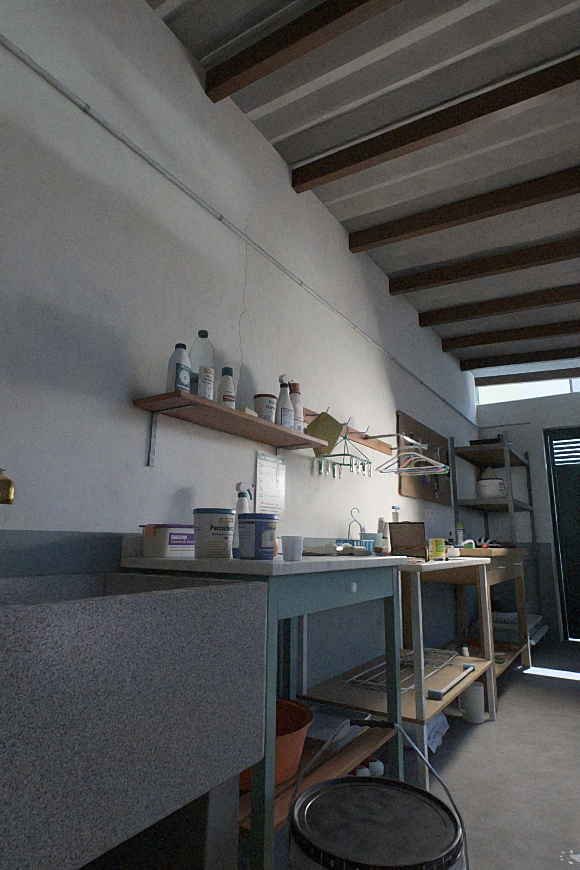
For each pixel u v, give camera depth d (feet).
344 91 7.078
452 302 13.205
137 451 5.116
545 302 12.067
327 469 8.288
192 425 5.835
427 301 13.459
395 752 5.642
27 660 2.117
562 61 6.495
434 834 3.037
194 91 6.542
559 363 17.425
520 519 17.287
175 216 5.976
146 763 2.561
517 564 12.052
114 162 5.272
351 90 7.035
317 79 6.834
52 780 2.151
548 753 7.417
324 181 8.282
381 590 5.718
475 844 5.150
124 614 2.547
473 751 7.457
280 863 4.809
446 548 10.023
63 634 2.263
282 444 7.047
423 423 13.188
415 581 6.276
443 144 7.985
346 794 3.507
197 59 6.801
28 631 2.134
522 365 17.630
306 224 8.801
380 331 11.272
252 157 7.554
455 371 16.709
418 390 13.133
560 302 11.917
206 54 6.723
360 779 3.697
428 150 8.127
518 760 7.165
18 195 4.327
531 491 17.180
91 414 4.705
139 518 5.045
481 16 5.981
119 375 5.028
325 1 5.767
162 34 6.133
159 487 5.311
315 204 9.187
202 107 6.649
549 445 17.681
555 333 13.831
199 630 2.975
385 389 11.145
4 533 3.924
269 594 3.917
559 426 17.179
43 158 4.570
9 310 4.151
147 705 2.605
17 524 4.017
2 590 3.711
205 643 3.005
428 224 9.351
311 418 8.076
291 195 8.454
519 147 7.926
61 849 2.152
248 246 7.207
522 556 14.295
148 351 5.387
